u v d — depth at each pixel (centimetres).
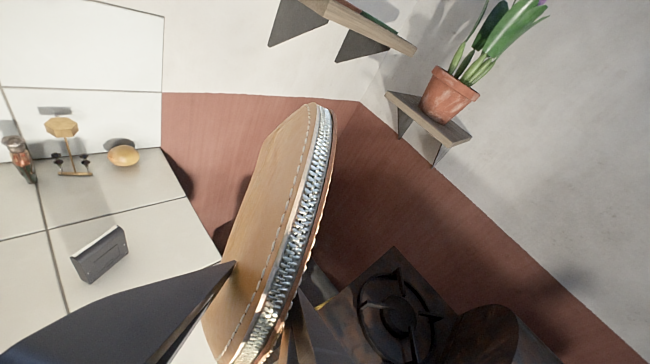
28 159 35.5
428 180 93.8
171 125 56.0
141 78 44.2
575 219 67.1
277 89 70.3
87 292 32.6
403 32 86.4
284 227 8.4
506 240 80.4
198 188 77.7
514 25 51.4
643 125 54.5
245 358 9.4
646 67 52.0
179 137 59.8
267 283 8.1
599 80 57.6
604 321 67.2
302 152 10.0
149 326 5.3
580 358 73.0
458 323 62.1
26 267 31.1
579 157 63.6
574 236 68.0
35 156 40.9
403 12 80.8
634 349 63.9
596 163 61.6
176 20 41.9
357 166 114.1
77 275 33.4
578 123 62.2
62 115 39.6
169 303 6.3
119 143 49.9
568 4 57.9
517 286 81.1
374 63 91.8
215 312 10.8
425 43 82.6
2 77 31.6
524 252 77.6
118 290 34.6
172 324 5.7
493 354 41.1
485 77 73.7
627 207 59.4
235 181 88.3
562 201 68.2
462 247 90.9
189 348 33.9
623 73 54.7
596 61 57.2
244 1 47.1
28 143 38.9
